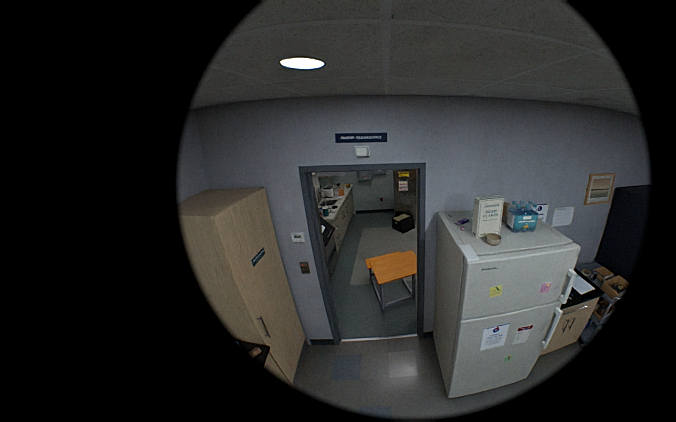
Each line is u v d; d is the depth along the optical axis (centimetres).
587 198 209.0
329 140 164.1
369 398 166.1
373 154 171.3
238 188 157.7
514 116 177.2
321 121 159.4
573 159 196.3
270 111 152.1
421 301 217.9
